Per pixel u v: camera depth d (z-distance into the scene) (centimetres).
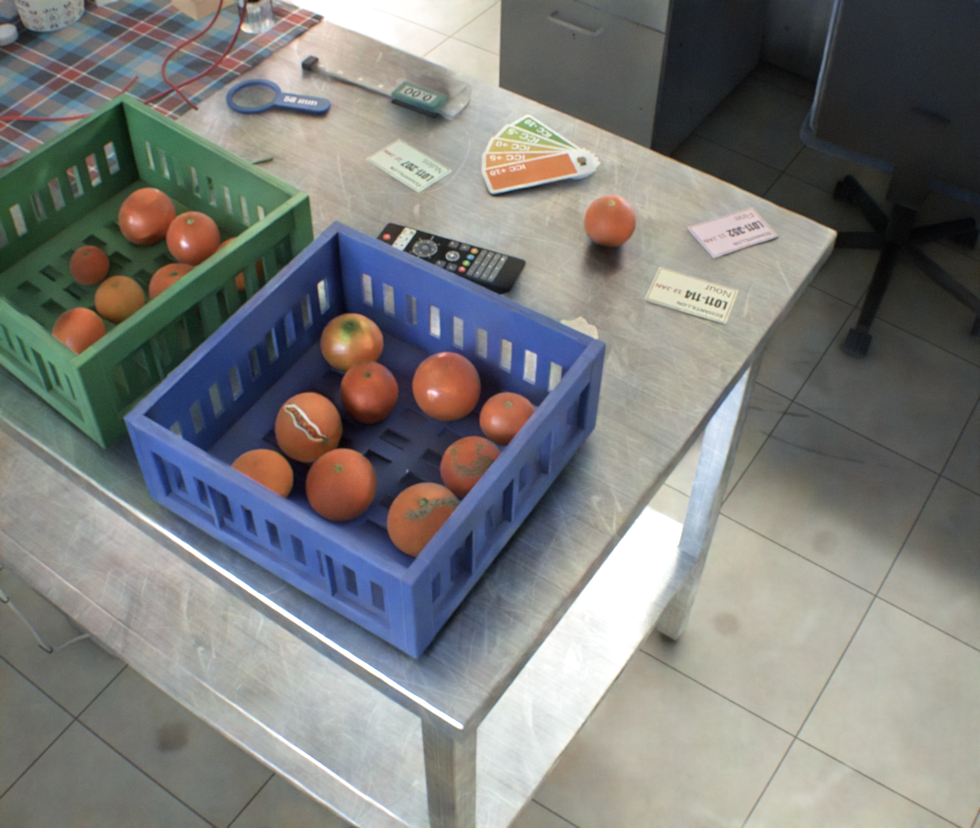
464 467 106.8
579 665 170.2
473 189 140.5
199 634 171.6
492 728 163.6
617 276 131.6
